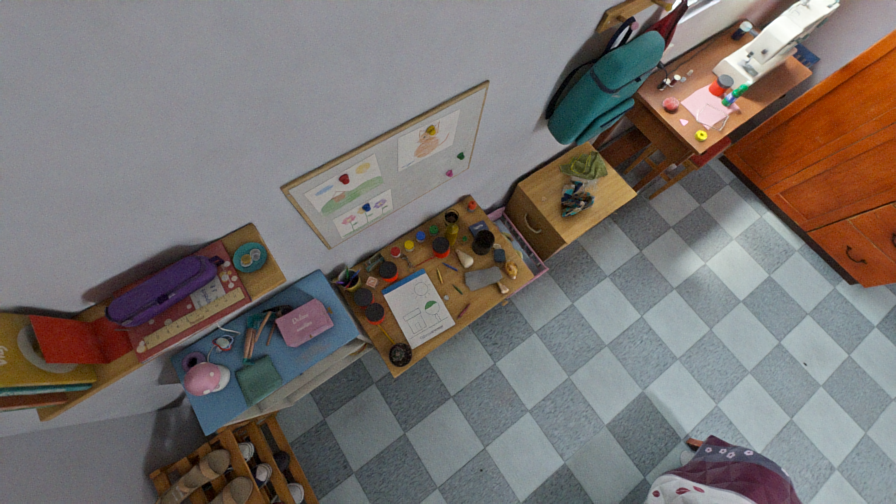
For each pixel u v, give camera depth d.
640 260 2.175
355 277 1.403
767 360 2.026
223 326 1.166
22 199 0.482
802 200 2.156
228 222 0.769
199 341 1.146
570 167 1.848
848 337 2.107
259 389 1.093
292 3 0.480
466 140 1.100
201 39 0.451
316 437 1.735
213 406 1.088
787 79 1.741
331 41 0.561
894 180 1.782
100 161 0.501
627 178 2.366
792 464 1.854
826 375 2.022
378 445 1.743
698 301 2.114
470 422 1.807
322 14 0.517
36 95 0.400
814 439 1.903
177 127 0.526
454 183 1.373
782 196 2.234
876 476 1.865
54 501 0.958
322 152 0.764
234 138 0.601
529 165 1.784
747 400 1.944
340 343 1.175
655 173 1.827
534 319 2.006
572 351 1.962
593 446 1.812
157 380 1.228
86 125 0.454
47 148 0.449
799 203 2.178
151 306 0.677
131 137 0.499
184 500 1.337
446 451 1.756
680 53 1.756
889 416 1.972
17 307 0.624
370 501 1.665
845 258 2.129
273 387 1.111
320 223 0.982
